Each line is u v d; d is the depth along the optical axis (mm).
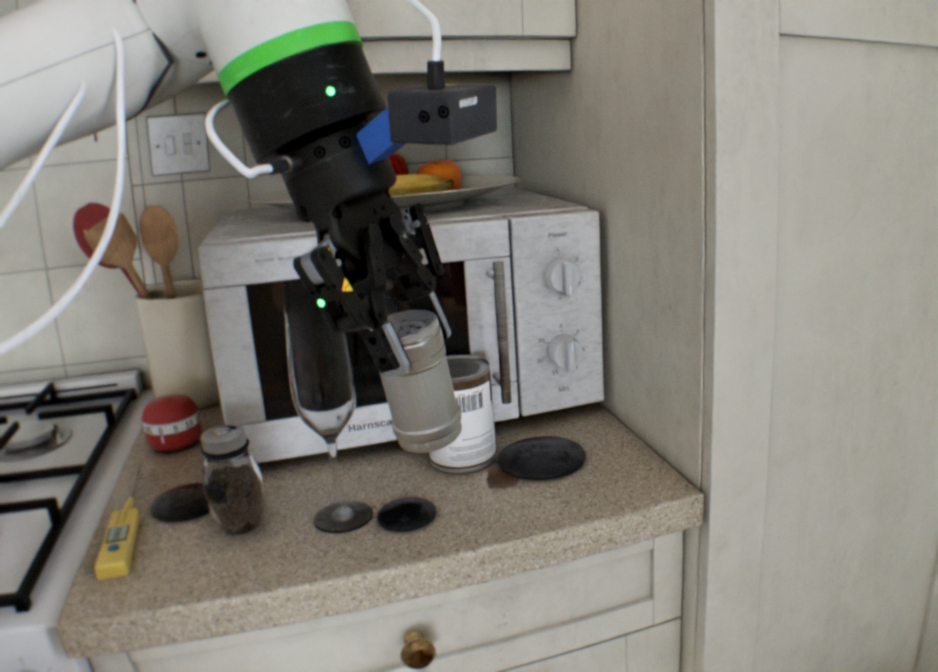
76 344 959
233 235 736
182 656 562
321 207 460
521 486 719
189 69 485
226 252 684
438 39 428
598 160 857
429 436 517
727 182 631
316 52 438
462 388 727
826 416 746
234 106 452
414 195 803
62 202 919
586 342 873
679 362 721
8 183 882
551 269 817
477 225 789
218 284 686
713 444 680
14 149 372
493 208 881
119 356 989
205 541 605
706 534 706
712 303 654
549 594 702
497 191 1082
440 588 599
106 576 535
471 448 743
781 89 645
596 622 724
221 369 701
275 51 426
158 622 504
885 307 751
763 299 671
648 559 744
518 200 957
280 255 707
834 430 755
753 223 650
